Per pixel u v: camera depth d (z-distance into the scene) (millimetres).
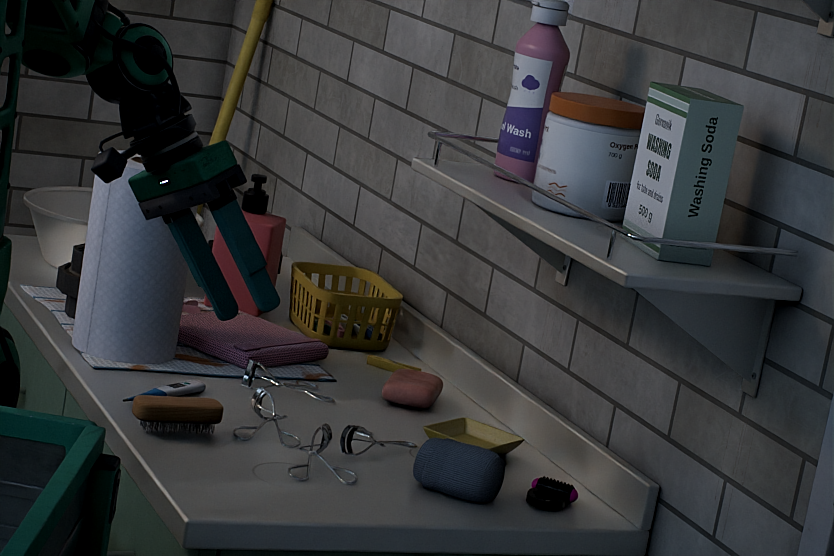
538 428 2292
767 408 1905
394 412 2346
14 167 3385
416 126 2710
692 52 2076
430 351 2577
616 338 2176
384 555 1978
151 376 2320
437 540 1982
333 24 3022
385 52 2828
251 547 1906
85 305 2353
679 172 1856
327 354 2507
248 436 2159
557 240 1911
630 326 2151
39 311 2518
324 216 2998
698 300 1881
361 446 2193
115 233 2317
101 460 1626
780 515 1873
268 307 2033
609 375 2184
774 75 1935
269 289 2037
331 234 2967
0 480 1657
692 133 1849
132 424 2130
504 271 2436
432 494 2072
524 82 2165
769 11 1951
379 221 2804
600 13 2262
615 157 2014
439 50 2659
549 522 2048
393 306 2591
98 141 3428
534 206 2053
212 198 1985
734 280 1841
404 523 1969
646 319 2122
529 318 2367
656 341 2100
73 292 2478
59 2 1838
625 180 2029
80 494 1587
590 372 2223
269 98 3261
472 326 2506
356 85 2919
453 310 2561
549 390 2308
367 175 2856
